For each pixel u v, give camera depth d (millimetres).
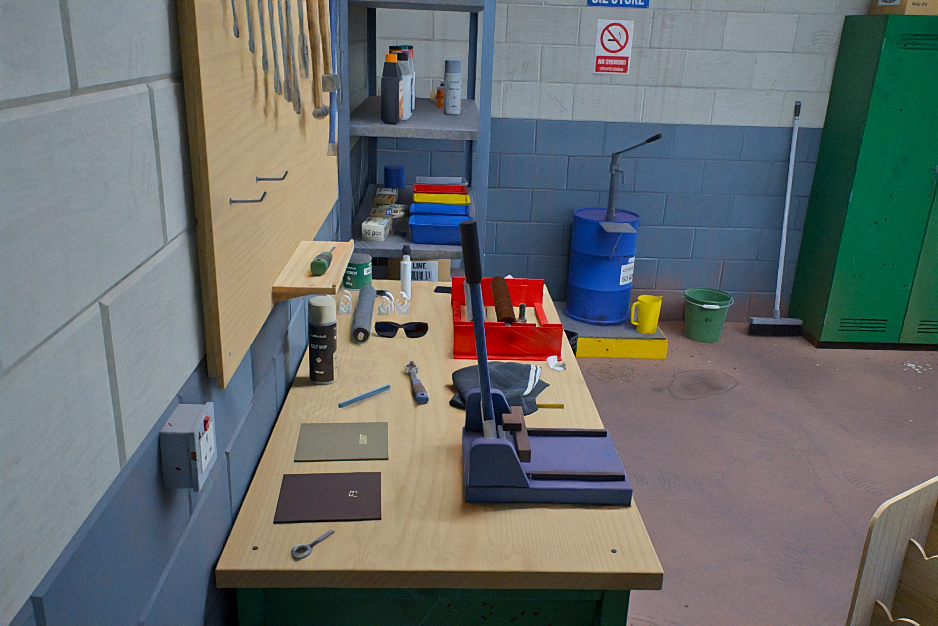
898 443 3587
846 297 4497
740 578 2647
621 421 3672
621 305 4526
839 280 4460
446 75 3025
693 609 2495
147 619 976
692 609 2495
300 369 1940
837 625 2460
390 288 2562
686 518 2958
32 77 671
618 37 4411
